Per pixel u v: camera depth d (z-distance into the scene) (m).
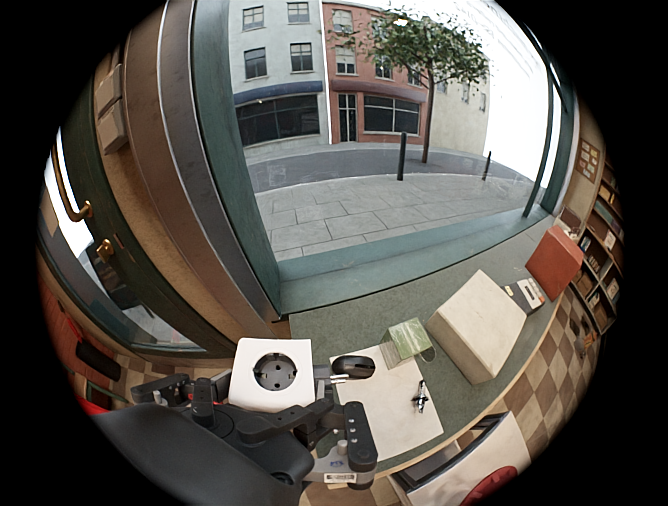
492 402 0.189
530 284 0.369
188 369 0.696
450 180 3.078
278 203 2.381
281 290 0.556
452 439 0.159
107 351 0.441
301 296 0.535
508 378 0.215
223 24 0.097
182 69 0.083
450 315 0.335
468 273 0.539
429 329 0.395
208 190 0.208
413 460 0.146
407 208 2.063
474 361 0.250
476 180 3.300
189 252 0.177
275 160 5.195
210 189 0.208
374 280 0.566
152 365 0.624
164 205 0.132
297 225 1.882
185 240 0.166
